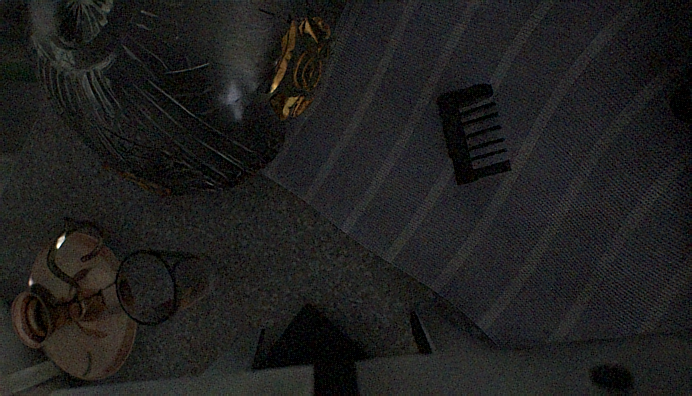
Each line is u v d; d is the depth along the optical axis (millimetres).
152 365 372
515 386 86
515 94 239
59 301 354
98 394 111
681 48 208
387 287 281
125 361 362
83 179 385
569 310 238
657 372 83
